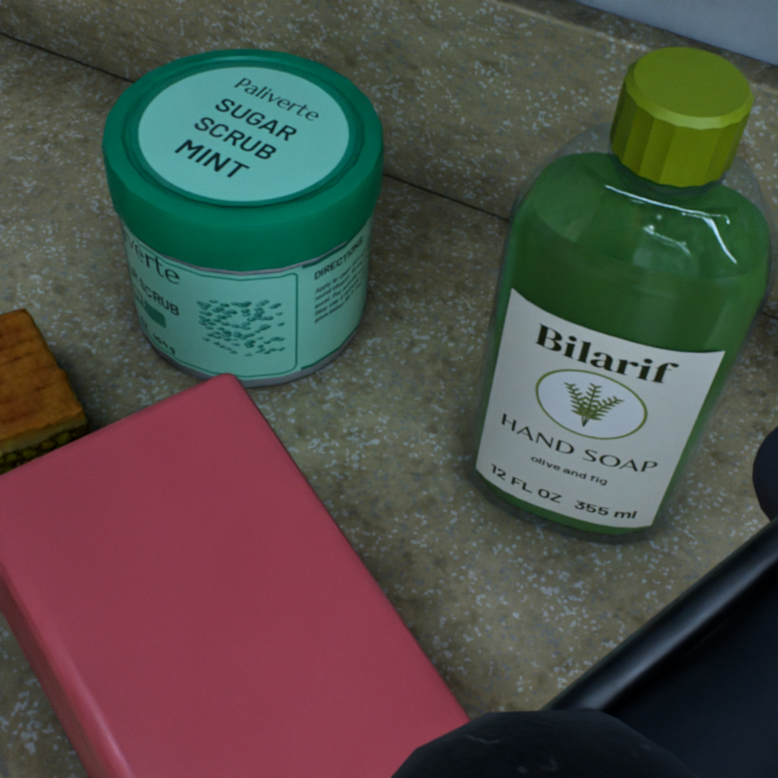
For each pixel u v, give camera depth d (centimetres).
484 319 46.8
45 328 45.2
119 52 53.8
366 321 46.4
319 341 43.2
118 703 27.1
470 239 49.6
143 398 43.4
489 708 36.6
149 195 37.8
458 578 39.4
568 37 42.9
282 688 27.8
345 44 47.7
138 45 52.9
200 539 29.5
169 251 38.7
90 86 54.5
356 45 47.4
